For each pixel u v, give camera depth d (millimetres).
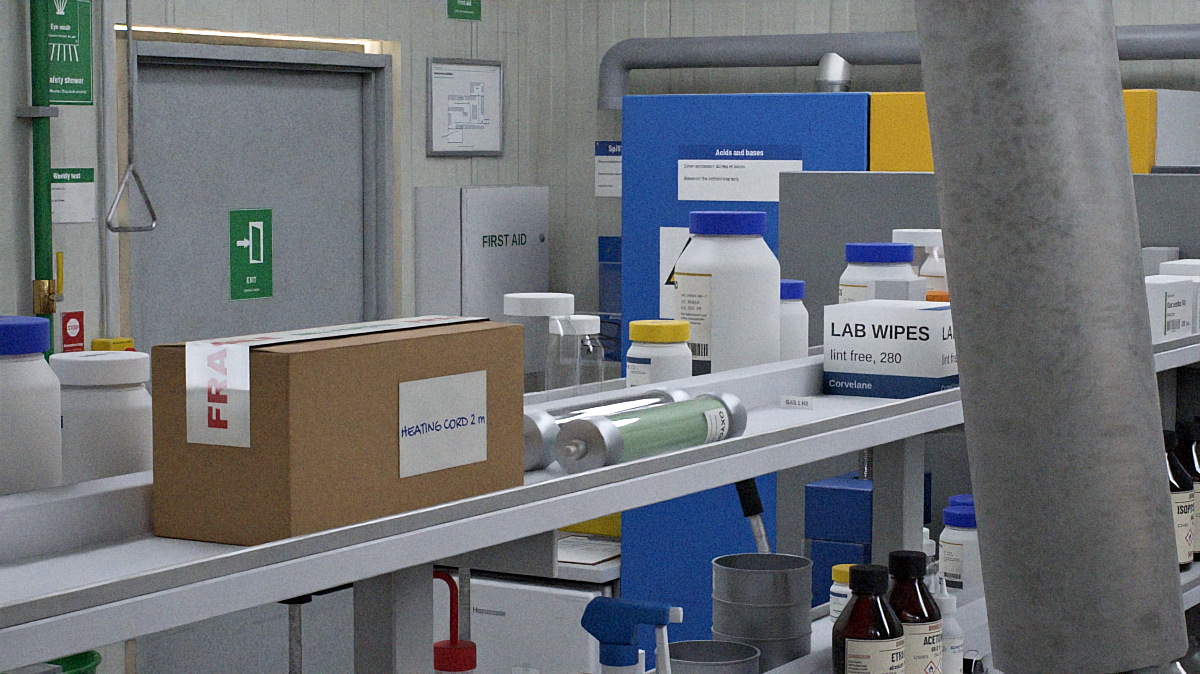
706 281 2263
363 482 1435
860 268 2591
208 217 5005
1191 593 2850
